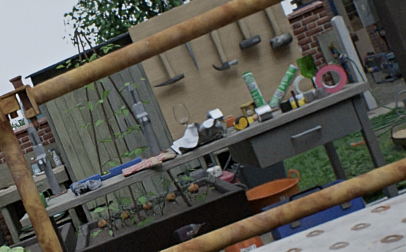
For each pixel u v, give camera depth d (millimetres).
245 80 2819
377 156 2457
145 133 3007
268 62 3015
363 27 13027
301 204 1283
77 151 6444
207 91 3059
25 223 2620
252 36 3015
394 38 2756
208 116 2776
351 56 6865
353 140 5545
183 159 2521
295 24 6799
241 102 3043
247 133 2483
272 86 3020
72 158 6455
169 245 3316
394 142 4469
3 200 6746
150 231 3323
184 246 1322
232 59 3034
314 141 2473
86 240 3701
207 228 3285
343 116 2452
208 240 1310
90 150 6427
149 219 3428
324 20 6760
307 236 986
